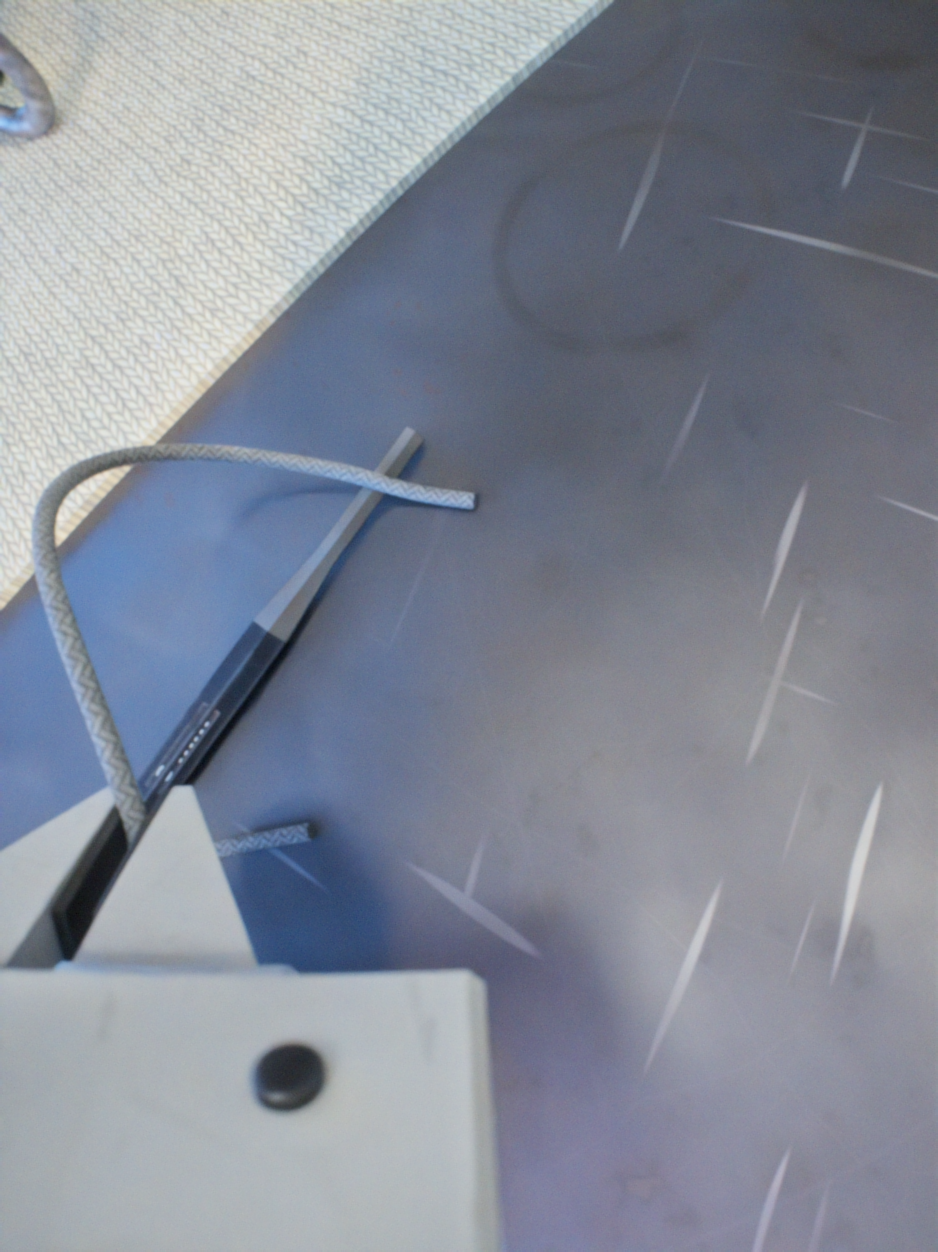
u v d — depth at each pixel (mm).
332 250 236
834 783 158
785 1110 143
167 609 217
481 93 238
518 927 166
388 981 74
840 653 165
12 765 216
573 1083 154
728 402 189
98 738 125
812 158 203
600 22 240
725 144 212
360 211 236
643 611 179
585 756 173
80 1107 60
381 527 206
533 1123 154
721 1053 149
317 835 185
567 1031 158
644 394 196
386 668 193
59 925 108
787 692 165
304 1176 56
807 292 192
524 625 186
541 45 238
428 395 214
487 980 165
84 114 299
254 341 238
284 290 235
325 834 184
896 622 164
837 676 164
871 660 163
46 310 266
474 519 199
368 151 244
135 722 209
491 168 232
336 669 197
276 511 216
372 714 190
